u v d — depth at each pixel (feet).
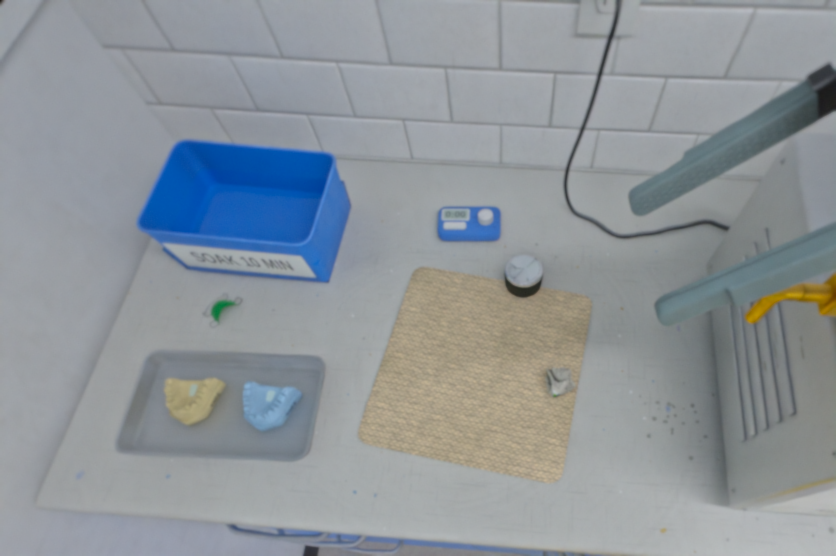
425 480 1.816
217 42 1.954
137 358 2.017
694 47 1.820
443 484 1.809
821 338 1.237
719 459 1.835
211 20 1.877
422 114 2.172
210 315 2.093
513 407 1.908
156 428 1.894
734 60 1.856
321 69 2.016
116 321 2.084
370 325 2.067
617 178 2.365
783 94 0.756
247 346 2.035
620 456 1.843
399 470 1.831
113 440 1.884
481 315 2.066
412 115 2.181
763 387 1.510
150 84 2.157
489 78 1.990
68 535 2.007
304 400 1.933
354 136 2.314
